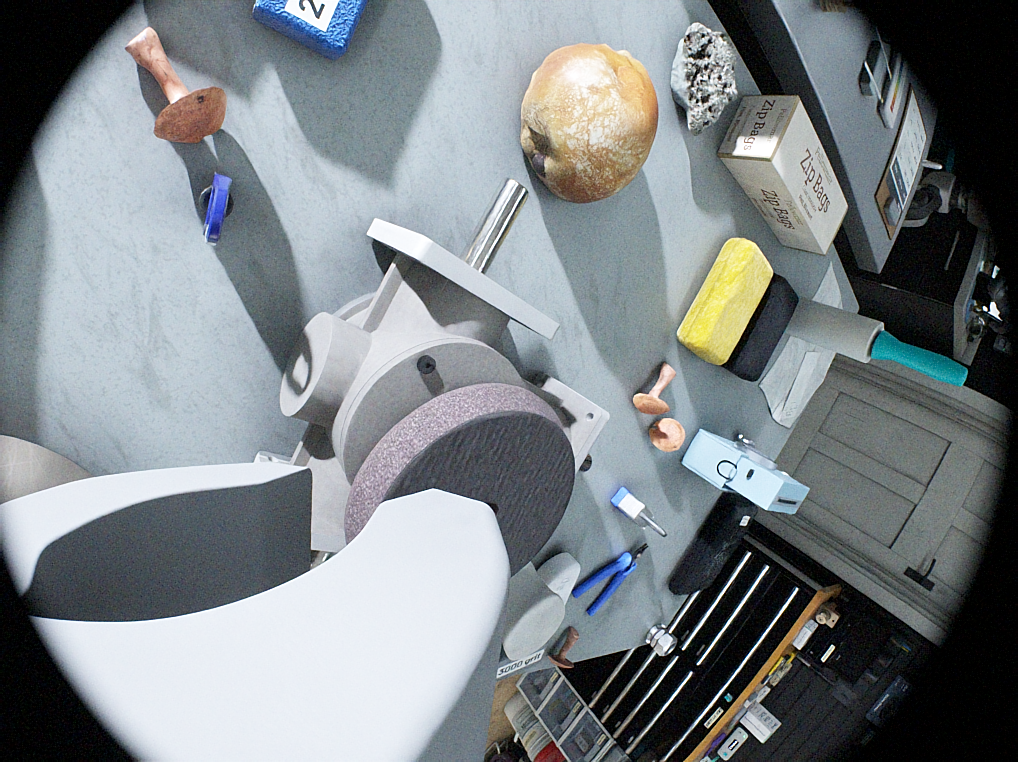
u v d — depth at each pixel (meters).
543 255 0.349
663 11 0.315
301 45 0.215
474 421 0.227
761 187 0.420
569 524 0.518
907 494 1.886
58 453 0.225
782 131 0.359
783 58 0.404
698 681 1.814
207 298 0.241
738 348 0.516
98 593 0.059
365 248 0.277
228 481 0.086
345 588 0.054
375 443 0.233
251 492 0.089
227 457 0.282
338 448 0.234
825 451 2.216
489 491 0.253
